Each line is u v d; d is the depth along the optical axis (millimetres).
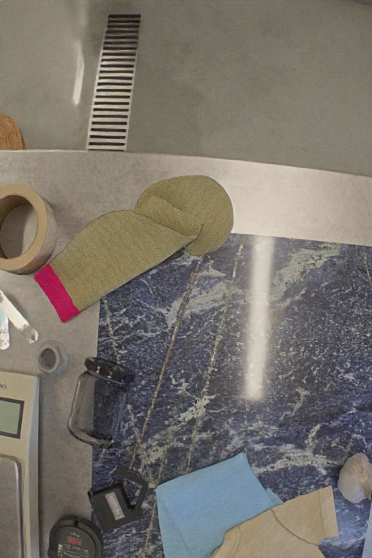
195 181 582
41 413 556
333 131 1530
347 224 580
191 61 1559
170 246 559
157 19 1580
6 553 464
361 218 581
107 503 518
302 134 1529
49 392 559
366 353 560
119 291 569
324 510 536
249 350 561
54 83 1553
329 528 533
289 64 1558
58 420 555
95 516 539
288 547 524
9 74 1561
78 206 583
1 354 564
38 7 1594
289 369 559
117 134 1530
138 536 536
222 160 589
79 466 549
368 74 1557
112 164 589
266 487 543
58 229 580
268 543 522
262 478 544
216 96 1543
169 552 527
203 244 571
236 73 1553
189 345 562
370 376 557
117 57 1563
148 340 563
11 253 577
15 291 572
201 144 1524
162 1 1589
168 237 557
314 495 539
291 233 579
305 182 586
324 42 1570
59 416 556
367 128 1533
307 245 574
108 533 537
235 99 1542
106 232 572
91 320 568
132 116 1536
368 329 563
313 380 557
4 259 528
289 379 557
